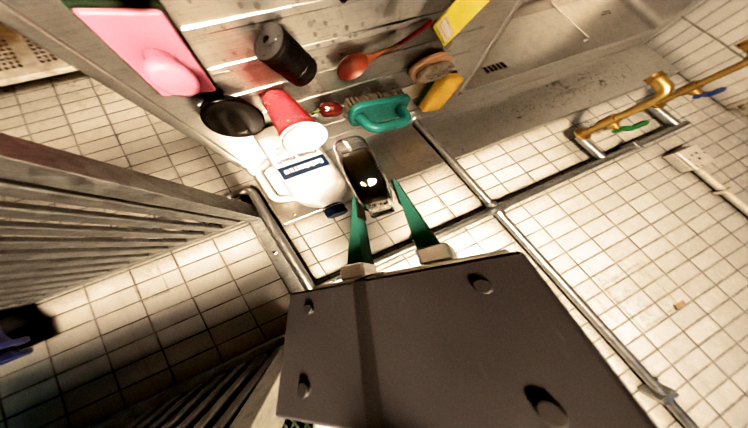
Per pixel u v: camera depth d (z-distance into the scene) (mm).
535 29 615
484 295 64
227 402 270
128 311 427
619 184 582
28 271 292
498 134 582
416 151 551
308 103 357
